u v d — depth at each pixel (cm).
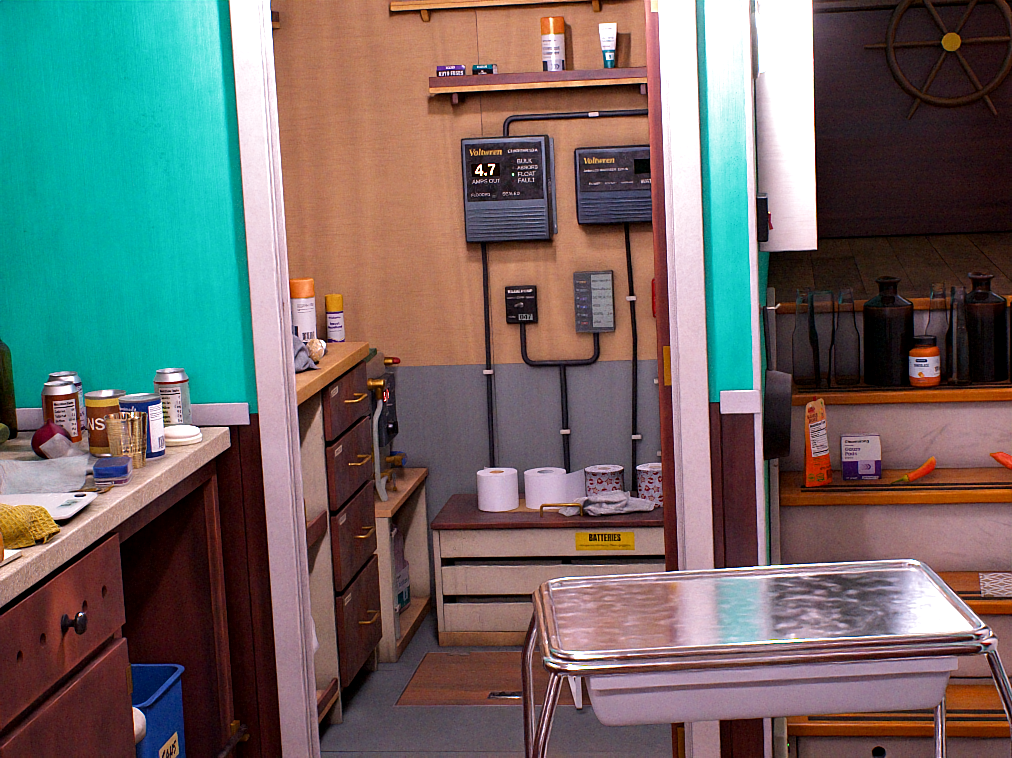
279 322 371.2
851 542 442.0
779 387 369.6
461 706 480.6
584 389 555.3
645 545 519.1
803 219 383.6
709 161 355.6
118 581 313.5
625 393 553.8
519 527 521.9
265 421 374.1
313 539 450.1
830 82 632.4
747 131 353.6
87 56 368.6
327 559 465.6
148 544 377.1
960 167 631.1
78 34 368.1
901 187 634.7
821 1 624.1
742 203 356.0
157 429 343.6
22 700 273.8
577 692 472.9
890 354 462.4
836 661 259.3
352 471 481.8
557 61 530.3
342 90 550.9
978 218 632.9
